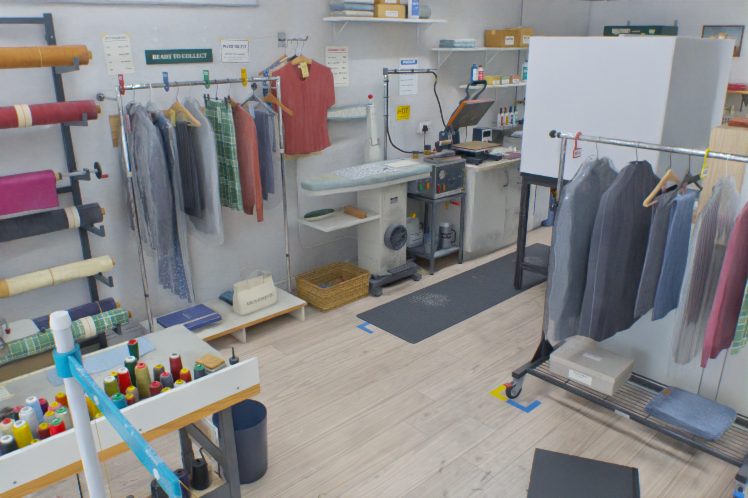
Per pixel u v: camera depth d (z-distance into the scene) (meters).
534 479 2.312
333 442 2.744
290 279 4.029
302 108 3.844
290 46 3.917
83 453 0.667
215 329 3.539
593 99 3.624
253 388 1.907
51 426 1.519
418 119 4.924
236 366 1.839
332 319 3.965
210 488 2.038
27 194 2.748
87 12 3.030
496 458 2.629
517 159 4.972
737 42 5.359
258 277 3.853
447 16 4.858
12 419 1.604
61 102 2.734
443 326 3.847
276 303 3.889
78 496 2.401
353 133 4.479
